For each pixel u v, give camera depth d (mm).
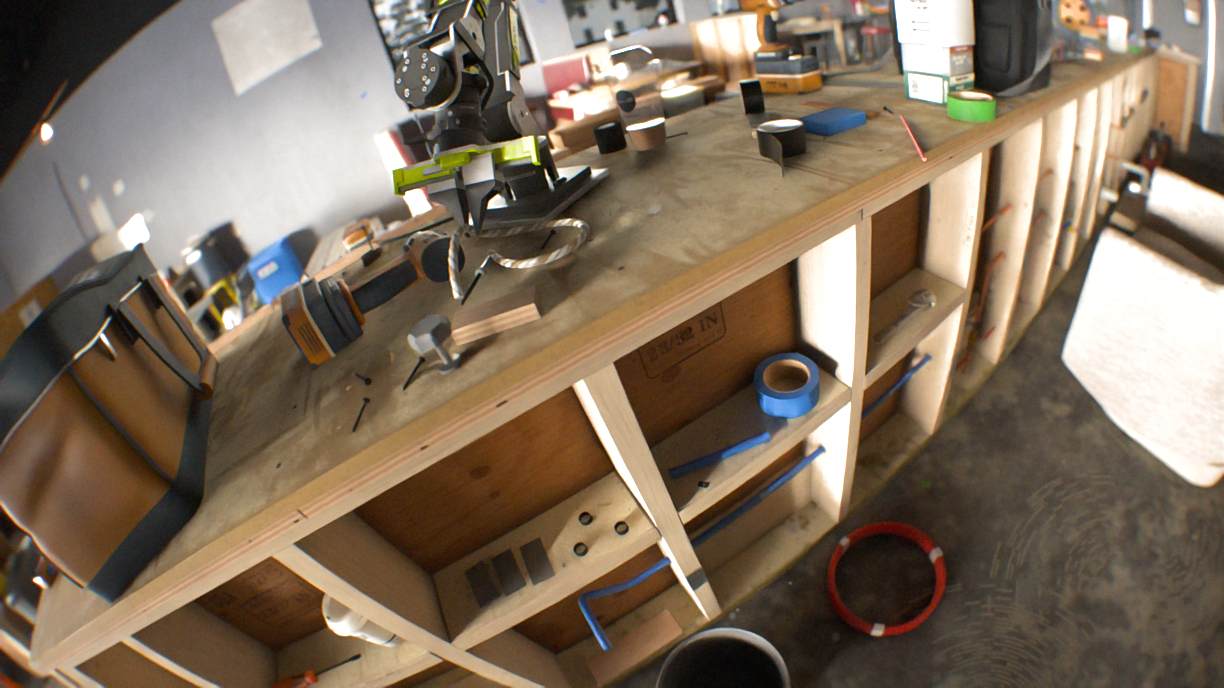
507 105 577
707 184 596
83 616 175
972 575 886
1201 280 580
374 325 514
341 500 368
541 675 774
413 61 398
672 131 872
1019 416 1182
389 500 552
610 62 3334
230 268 3263
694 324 701
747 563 1062
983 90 790
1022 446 1102
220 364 595
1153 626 547
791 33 4590
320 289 488
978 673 697
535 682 720
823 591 985
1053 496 949
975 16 688
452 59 431
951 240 865
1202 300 568
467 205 522
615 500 703
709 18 4737
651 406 732
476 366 390
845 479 958
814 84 933
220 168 2846
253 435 392
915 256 973
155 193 2488
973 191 759
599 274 466
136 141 2153
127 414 243
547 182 663
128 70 1787
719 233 477
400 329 485
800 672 841
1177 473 792
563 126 1727
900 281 961
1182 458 767
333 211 3686
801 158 606
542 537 672
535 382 400
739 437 746
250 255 3349
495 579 624
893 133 630
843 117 657
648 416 739
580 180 692
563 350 398
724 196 552
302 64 2909
